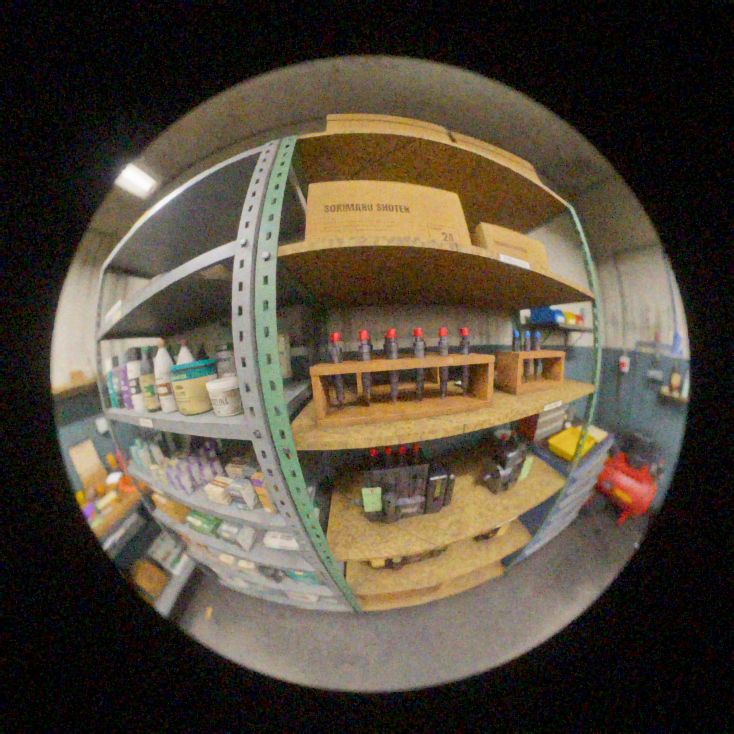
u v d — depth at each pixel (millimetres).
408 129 219
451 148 201
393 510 429
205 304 458
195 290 331
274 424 261
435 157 244
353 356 715
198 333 642
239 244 210
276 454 283
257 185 188
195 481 361
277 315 577
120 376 232
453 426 286
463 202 418
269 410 257
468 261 274
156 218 180
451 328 723
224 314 635
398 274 363
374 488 441
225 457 553
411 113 390
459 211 300
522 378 547
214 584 407
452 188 359
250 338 239
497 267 279
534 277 284
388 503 420
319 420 322
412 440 284
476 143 234
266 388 252
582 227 642
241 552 350
